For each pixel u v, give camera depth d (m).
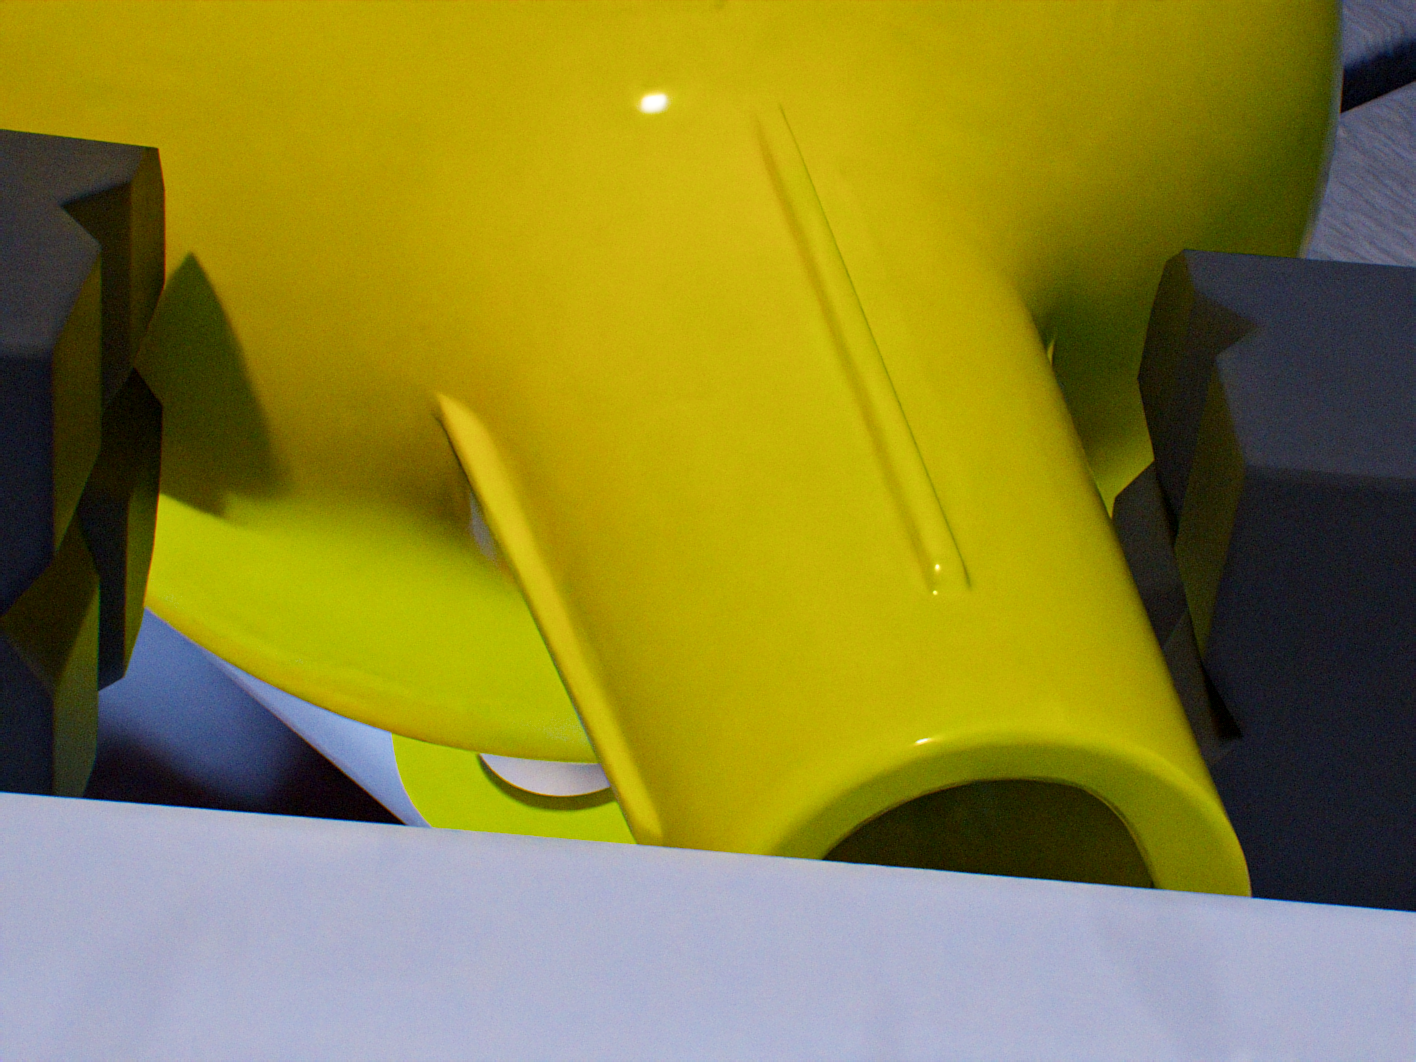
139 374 0.101
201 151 0.098
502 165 0.095
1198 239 0.107
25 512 0.083
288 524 0.104
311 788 0.283
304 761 0.283
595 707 0.083
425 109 0.095
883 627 0.075
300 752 0.283
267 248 0.098
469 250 0.095
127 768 0.294
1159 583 0.097
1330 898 0.090
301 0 0.096
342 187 0.097
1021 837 0.087
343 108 0.096
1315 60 0.112
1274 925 0.050
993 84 0.099
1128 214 0.103
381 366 0.098
